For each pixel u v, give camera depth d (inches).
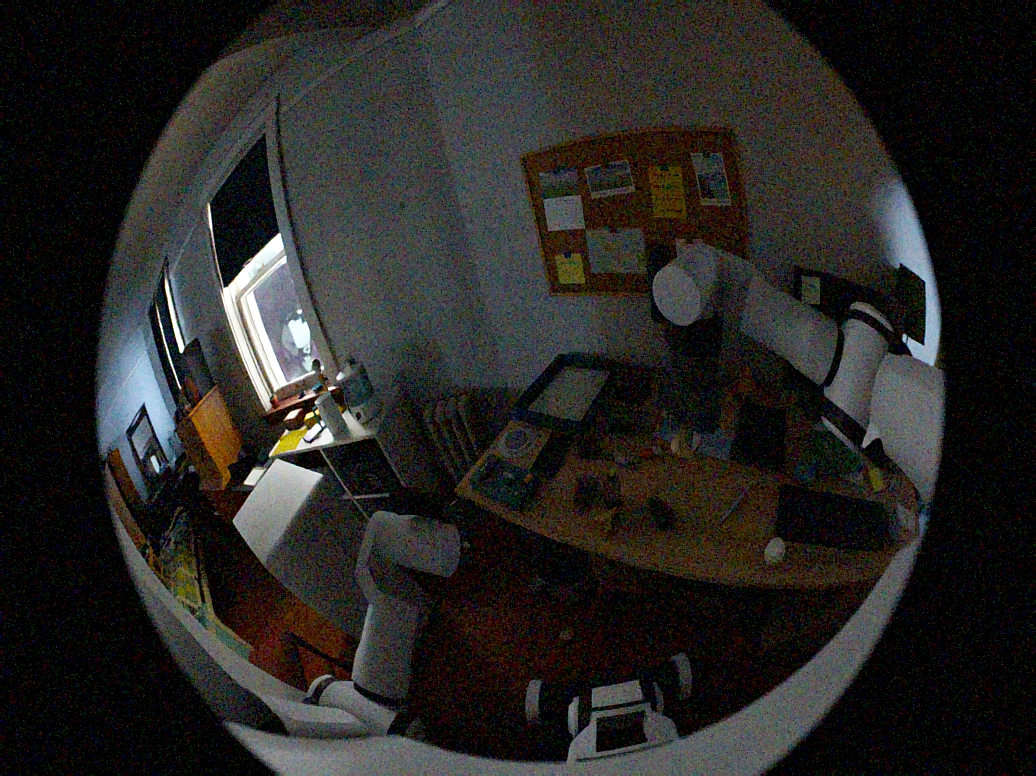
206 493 48.68
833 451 16.31
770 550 13.89
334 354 54.88
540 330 48.28
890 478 7.99
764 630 22.21
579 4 14.60
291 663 19.42
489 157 36.00
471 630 41.73
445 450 60.21
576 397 38.86
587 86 23.42
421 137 36.74
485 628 41.78
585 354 45.81
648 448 28.41
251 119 22.66
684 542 19.45
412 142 37.01
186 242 31.64
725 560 16.48
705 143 20.20
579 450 31.28
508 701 29.35
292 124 29.05
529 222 39.09
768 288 8.73
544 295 44.42
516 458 33.23
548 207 35.78
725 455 24.09
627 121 24.13
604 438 32.12
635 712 10.86
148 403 45.37
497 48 23.82
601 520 22.67
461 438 56.72
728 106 15.64
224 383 56.47
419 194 41.85
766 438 23.23
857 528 9.01
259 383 58.83
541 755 19.74
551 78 24.59
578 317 43.16
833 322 6.36
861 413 4.51
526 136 31.57
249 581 48.26
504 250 43.89
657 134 22.89
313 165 35.51
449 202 42.99
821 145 9.24
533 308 46.79
